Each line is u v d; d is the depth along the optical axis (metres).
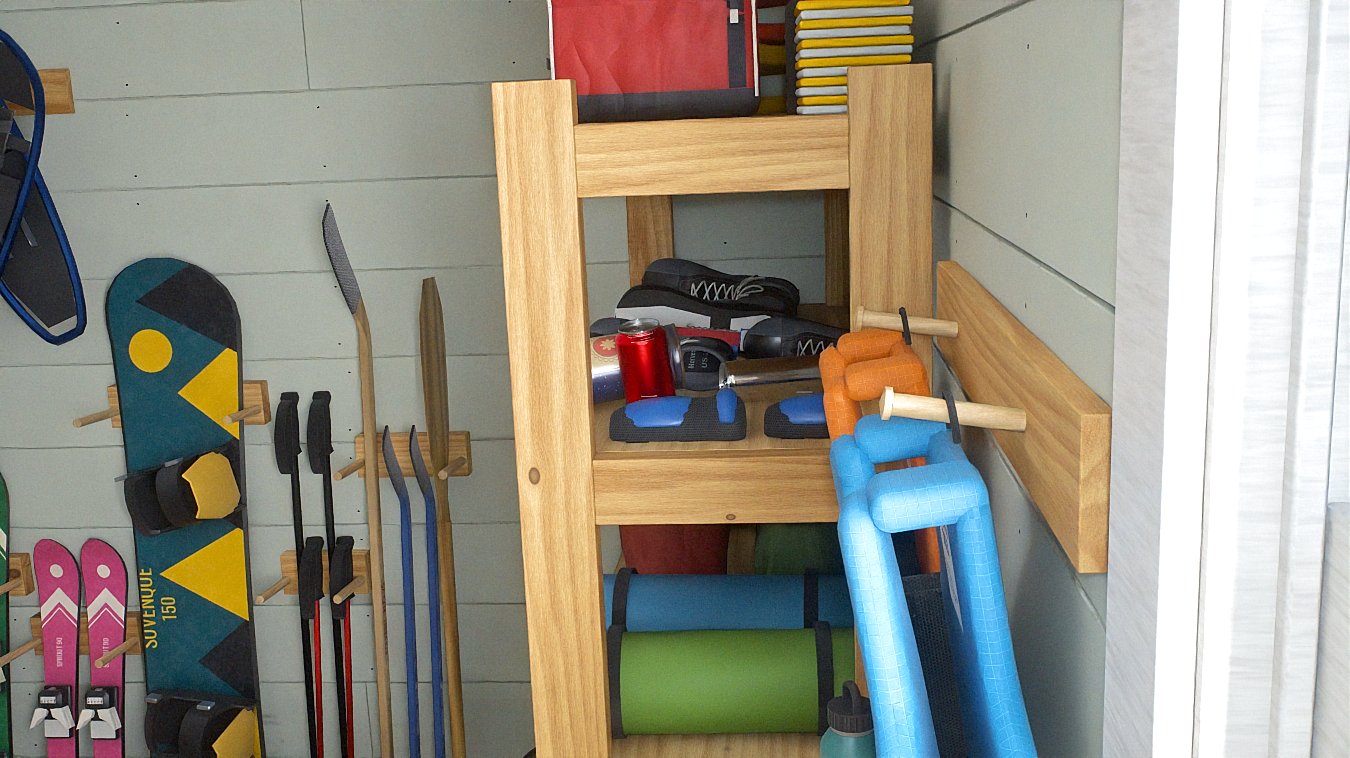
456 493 2.796
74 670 2.883
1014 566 1.053
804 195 2.601
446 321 2.719
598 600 1.545
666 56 1.593
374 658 2.893
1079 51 0.777
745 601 1.797
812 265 2.629
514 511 2.793
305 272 2.731
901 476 0.809
